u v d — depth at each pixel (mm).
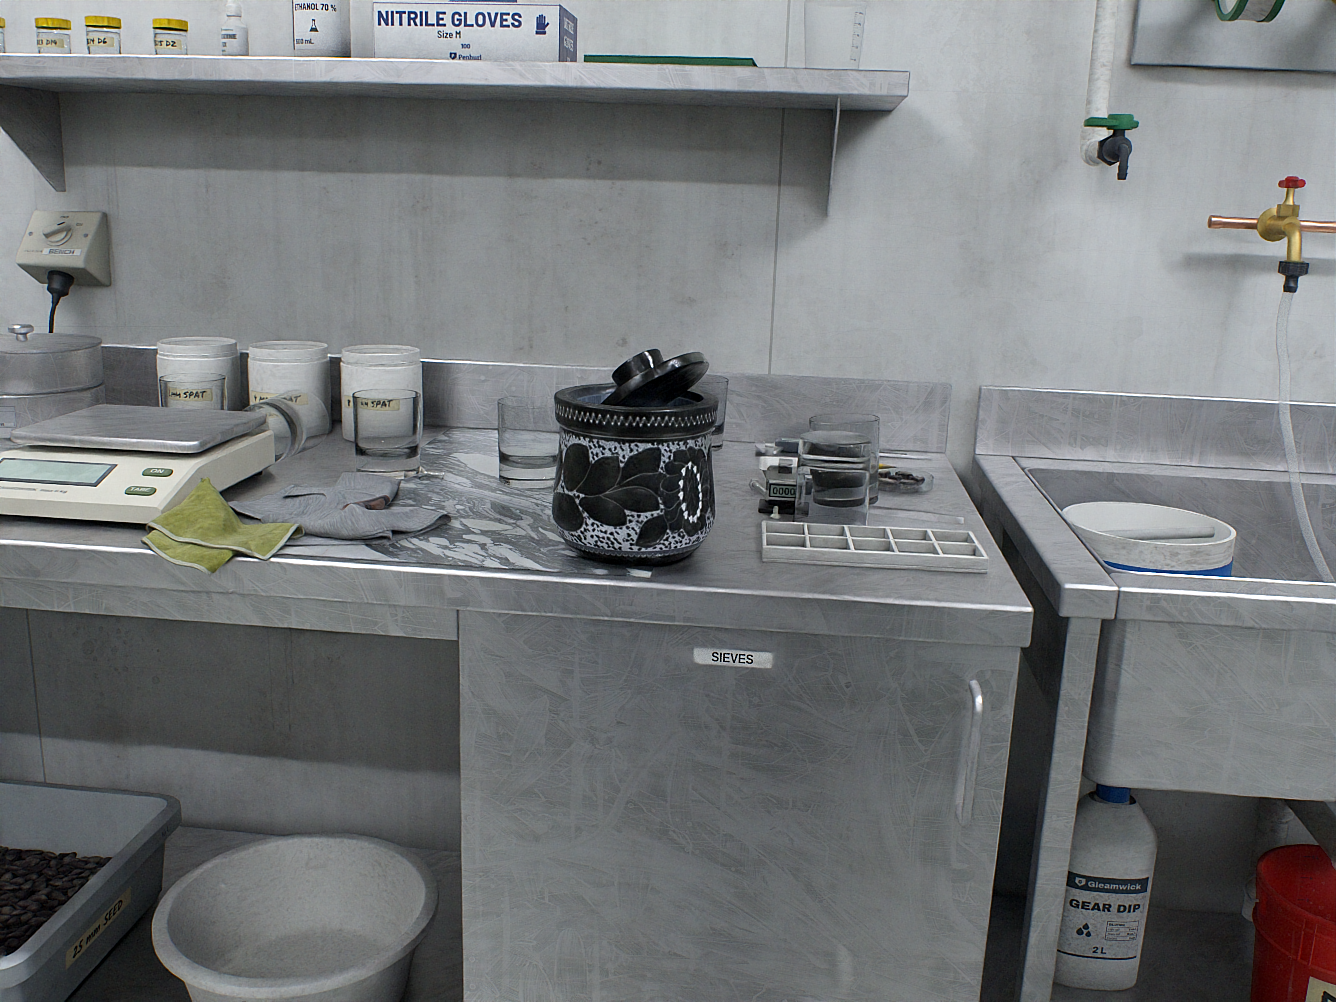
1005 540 1781
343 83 1494
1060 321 1698
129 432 1326
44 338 1666
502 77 1465
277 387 1658
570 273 1753
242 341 1830
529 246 1750
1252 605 1140
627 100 1629
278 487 1415
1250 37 1565
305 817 2018
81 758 2037
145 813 1799
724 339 1753
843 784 1174
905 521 1360
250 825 2033
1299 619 1139
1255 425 1686
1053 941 1262
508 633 1173
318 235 1778
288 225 1779
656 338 1763
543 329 1777
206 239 1797
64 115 1774
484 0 1543
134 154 1777
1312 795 1240
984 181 1663
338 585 1147
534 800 1213
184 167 1774
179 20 1594
